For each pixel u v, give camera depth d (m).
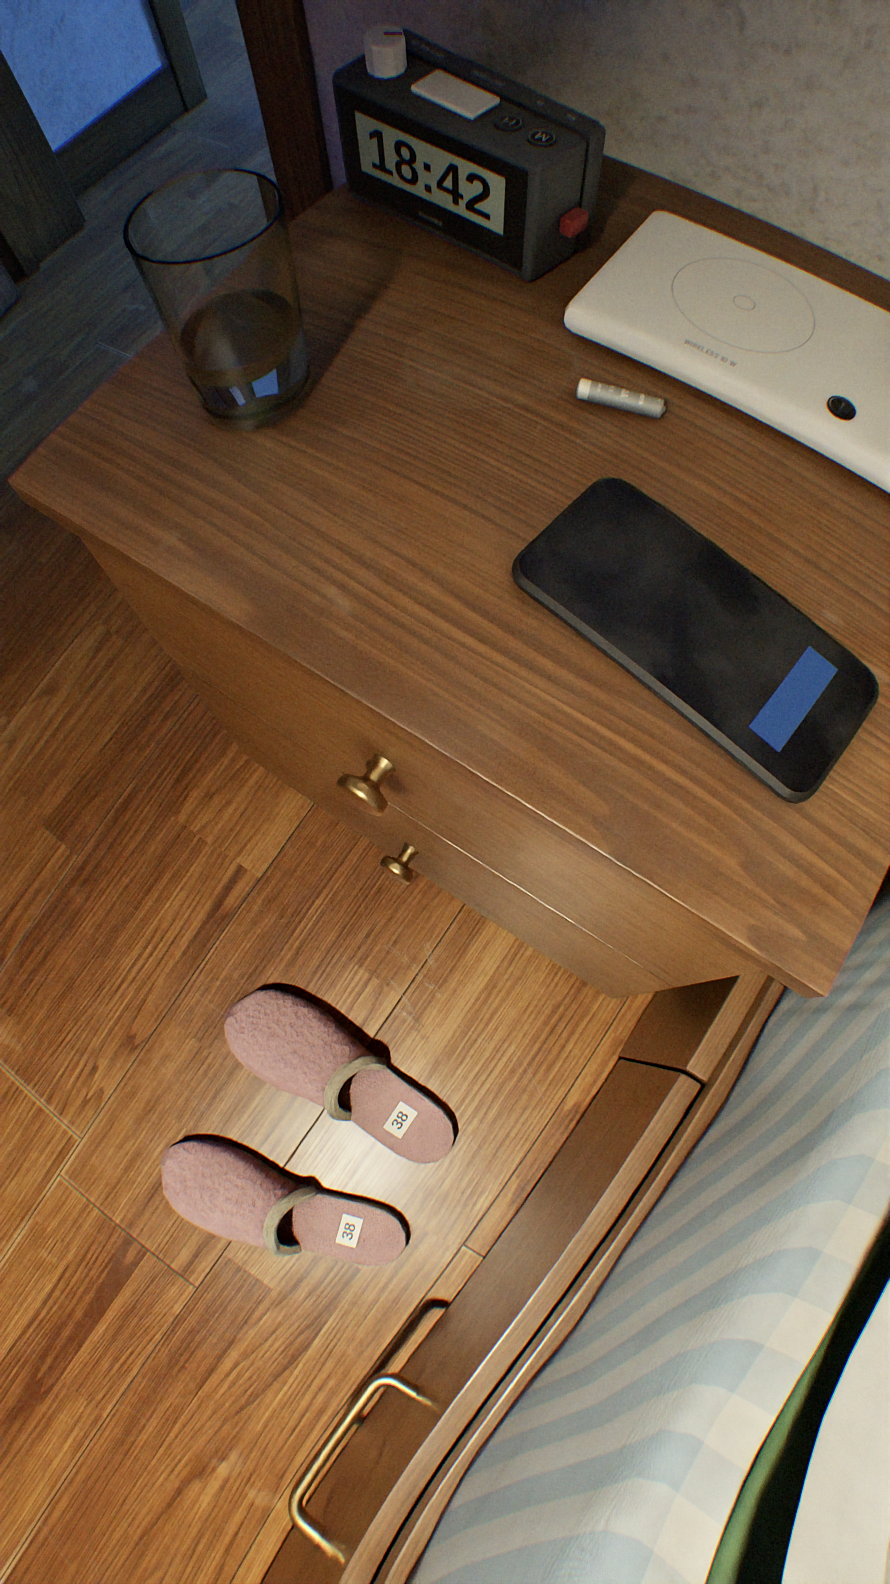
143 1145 0.753
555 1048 0.783
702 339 0.353
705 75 0.379
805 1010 0.427
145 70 1.181
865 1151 0.290
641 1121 0.521
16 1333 0.689
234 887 0.833
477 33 0.426
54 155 1.069
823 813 0.305
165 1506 0.645
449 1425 0.440
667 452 0.357
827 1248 0.278
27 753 0.880
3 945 0.813
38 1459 0.657
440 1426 0.440
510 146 0.324
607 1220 0.482
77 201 1.201
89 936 0.817
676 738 0.315
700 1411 0.264
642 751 0.313
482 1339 0.491
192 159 1.229
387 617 0.331
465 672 0.323
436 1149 0.736
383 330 0.382
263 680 0.449
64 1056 0.779
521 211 0.346
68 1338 0.689
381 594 0.334
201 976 0.806
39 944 0.814
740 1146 0.394
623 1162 0.494
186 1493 0.648
